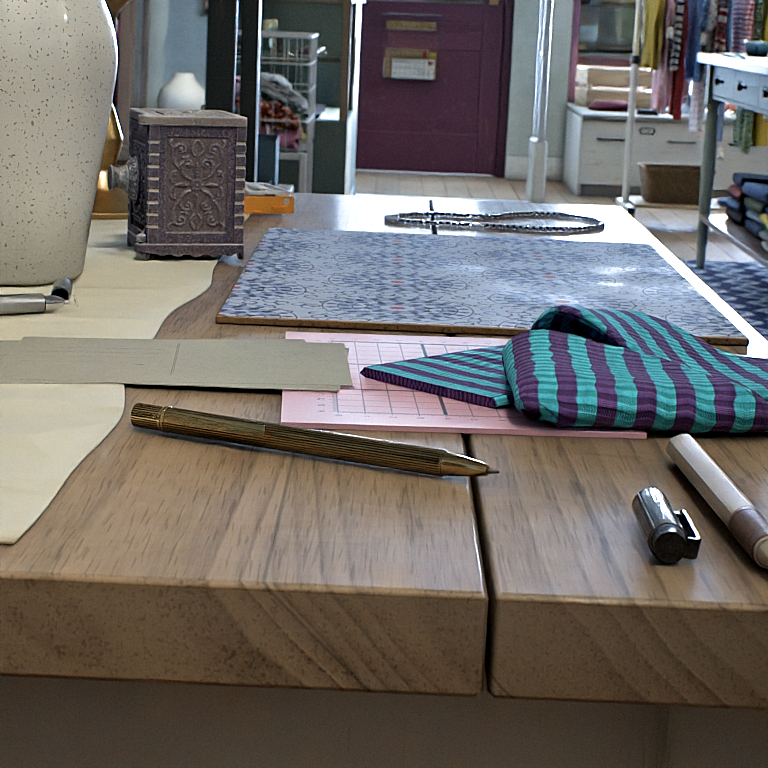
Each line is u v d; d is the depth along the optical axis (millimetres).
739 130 7504
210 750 548
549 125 9451
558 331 717
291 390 699
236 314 851
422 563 497
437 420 659
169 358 750
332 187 5921
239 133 1025
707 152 6309
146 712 546
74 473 575
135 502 545
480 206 1388
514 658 477
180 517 531
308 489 567
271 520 532
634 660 477
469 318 866
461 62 9438
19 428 625
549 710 544
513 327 846
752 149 8684
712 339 843
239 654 478
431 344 806
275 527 525
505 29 9389
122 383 701
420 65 9360
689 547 504
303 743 547
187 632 477
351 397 691
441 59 9437
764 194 5635
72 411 653
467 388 695
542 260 1075
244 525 526
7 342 774
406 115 9506
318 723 546
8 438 610
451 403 688
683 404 651
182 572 481
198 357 754
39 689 545
